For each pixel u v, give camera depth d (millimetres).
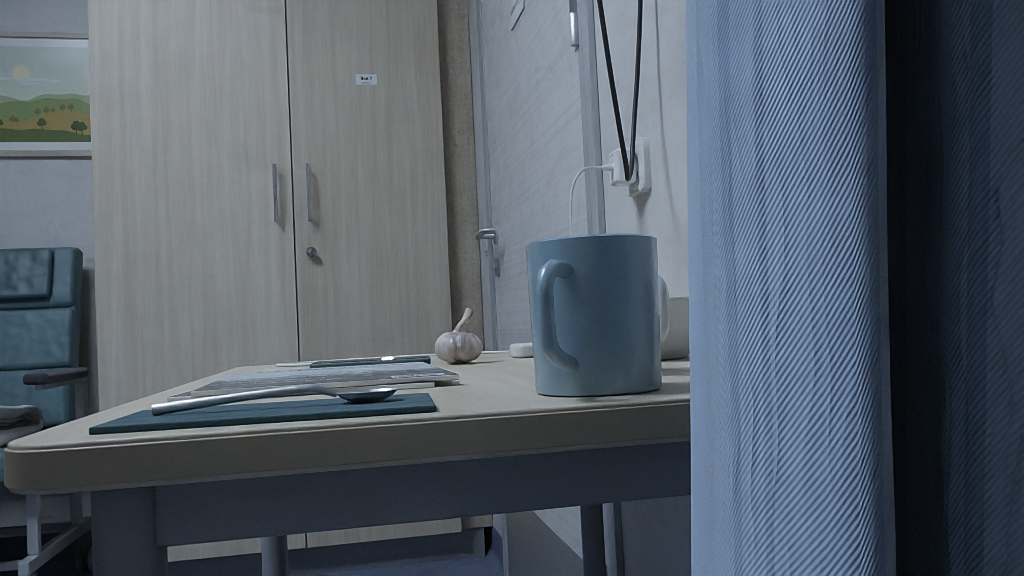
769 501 173
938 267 180
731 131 188
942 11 172
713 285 206
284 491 448
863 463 147
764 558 175
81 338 3009
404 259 2670
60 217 3015
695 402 270
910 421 201
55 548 2445
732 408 191
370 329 2636
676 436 453
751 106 178
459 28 2800
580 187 1545
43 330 2792
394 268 2662
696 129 265
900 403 208
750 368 181
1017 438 159
